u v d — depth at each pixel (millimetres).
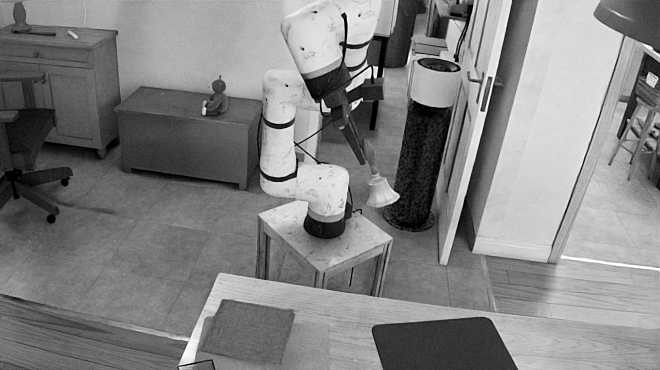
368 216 3141
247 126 3021
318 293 1436
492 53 2206
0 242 2591
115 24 3260
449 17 3944
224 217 3001
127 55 3358
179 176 3341
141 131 3141
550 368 1251
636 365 1264
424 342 1306
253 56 3260
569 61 2334
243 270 2622
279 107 1557
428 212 3068
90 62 3051
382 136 4122
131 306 2324
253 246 2797
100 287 2405
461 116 2829
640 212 3458
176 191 3187
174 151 3181
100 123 3275
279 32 3164
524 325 1383
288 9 3087
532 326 1381
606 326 1392
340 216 1887
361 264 2747
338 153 3807
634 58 5232
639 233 3220
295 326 1318
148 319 2269
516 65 2492
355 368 1220
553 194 2684
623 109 5333
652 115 3637
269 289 1432
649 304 2609
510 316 1411
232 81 3360
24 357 1988
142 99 3217
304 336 1291
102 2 3195
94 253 2611
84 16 3256
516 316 1412
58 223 2793
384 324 1352
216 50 3270
